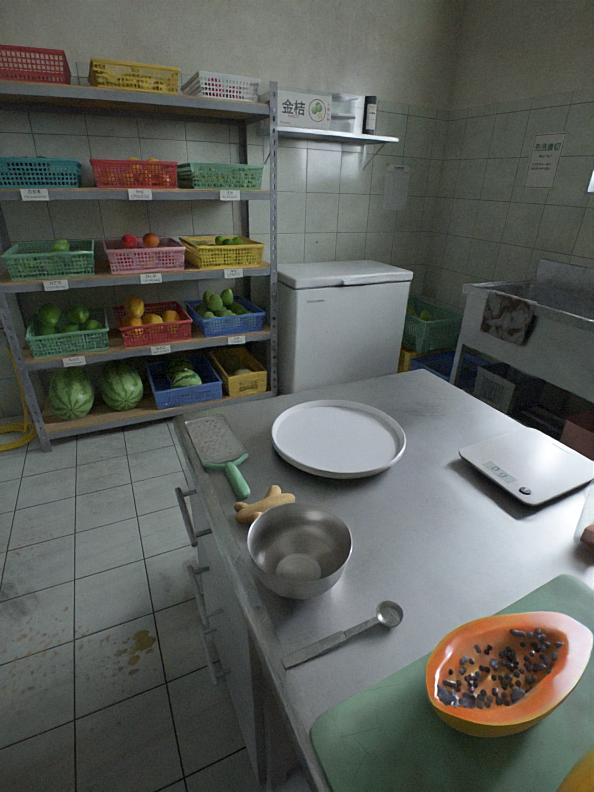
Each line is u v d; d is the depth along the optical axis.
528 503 0.637
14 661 1.196
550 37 2.126
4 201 1.997
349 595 0.503
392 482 0.701
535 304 1.880
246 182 2.018
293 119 2.176
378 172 2.802
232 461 0.741
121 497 1.864
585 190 2.132
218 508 0.632
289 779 0.848
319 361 2.561
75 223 2.174
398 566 0.544
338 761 0.342
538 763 0.341
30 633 1.277
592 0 1.908
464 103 2.707
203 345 2.274
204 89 1.780
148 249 1.952
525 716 0.320
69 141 2.006
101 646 1.253
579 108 2.077
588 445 1.885
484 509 0.647
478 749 0.351
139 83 1.663
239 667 0.741
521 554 0.566
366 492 0.676
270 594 0.501
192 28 2.014
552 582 0.511
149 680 1.171
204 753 1.018
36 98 1.743
